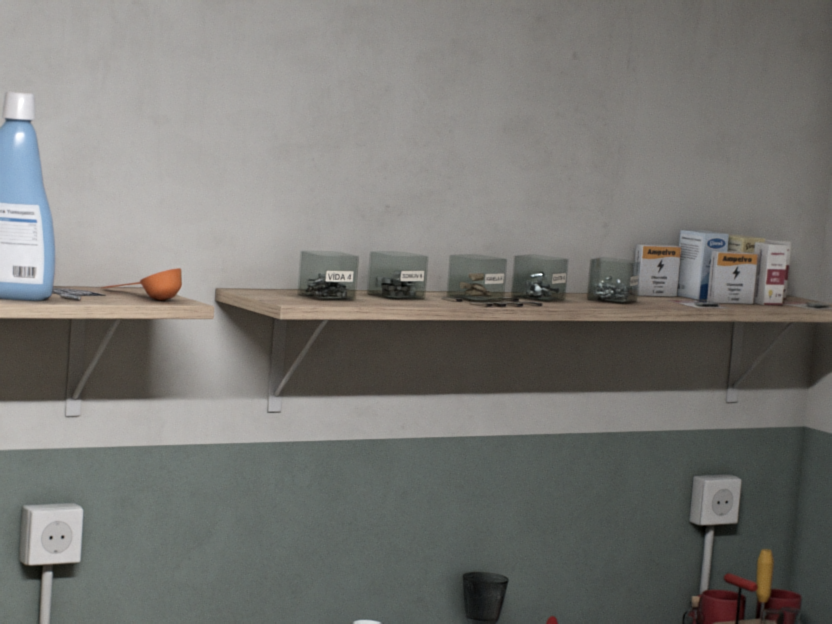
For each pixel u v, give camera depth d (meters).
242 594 3.526
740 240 3.868
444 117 3.598
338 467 3.588
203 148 3.374
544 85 3.695
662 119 3.838
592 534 3.890
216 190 3.396
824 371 4.078
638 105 3.806
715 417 4.003
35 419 3.291
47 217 3.062
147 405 3.387
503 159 3.672
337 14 3.464
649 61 3.805
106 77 3.272
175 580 3.458
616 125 3.787
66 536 3.303
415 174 3.585
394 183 3.566
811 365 4.108
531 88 3.682
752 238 3.881
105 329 3.331
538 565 3.836
